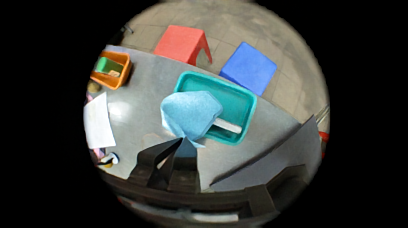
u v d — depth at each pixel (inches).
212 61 35.82
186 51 18.88
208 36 35.35
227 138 8.63
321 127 34.20
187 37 18.64
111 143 10.13
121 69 8.34
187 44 18.76
